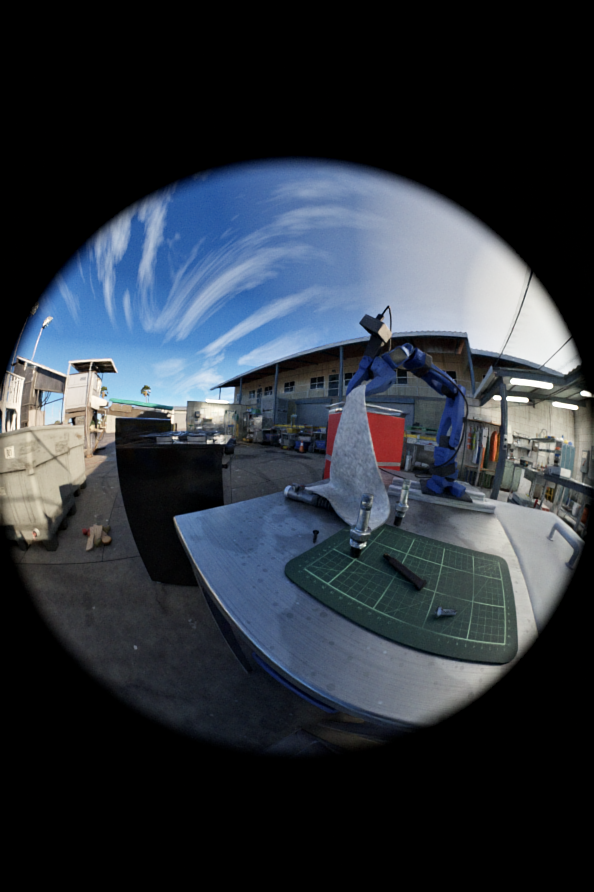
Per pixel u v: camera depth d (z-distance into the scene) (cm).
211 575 13.9
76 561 44.2
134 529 67.7
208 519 24.5
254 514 28.0
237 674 33.4
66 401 229.4
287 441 787.5
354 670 5.1
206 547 18.0
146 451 65.8
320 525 25.8
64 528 59.0
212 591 12.1
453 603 7.9
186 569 80.3
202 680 23.8
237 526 23.8
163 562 75.4
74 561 42.3
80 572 39.4
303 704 19.3
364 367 28.3
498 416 277.7
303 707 17.5
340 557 18.0
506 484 239.7
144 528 69.8
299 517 28.1
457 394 26.7
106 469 276.3
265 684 30.2
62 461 73.9
